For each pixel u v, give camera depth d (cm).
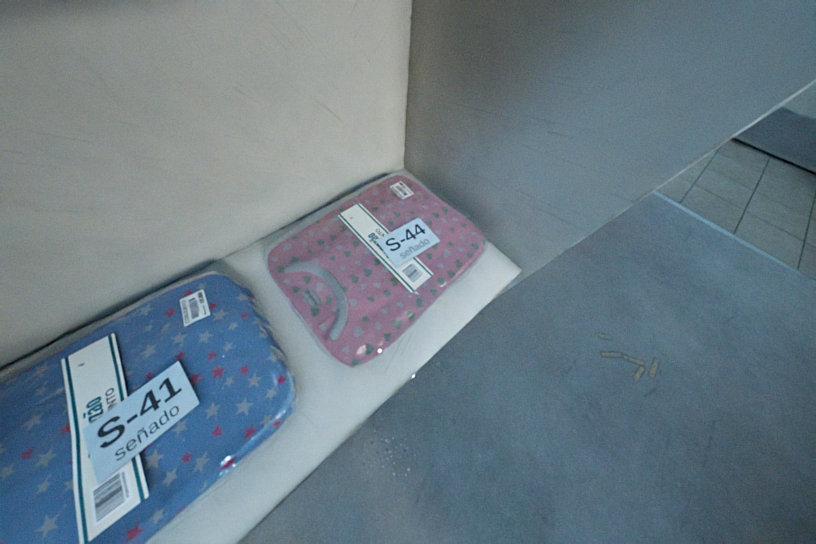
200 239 26.1
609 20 13.5
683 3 11.4
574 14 14.5
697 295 82.3
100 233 19.8
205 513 18.2
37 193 15.9
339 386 23.2
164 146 18.4
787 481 56.7
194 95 17.4
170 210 22.0
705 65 11.9
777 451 59.7
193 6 14.5
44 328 22.3
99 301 23.8
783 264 91.9
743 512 53.2
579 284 81.7
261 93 20.0
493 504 51.4
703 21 11.3
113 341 20.8
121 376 19.5
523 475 54.2
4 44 11.7
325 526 48.1
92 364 19.7
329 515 49.0
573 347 70.2
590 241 92.2
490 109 22.3
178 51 15.4
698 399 64.9
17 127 13.6
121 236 20.9
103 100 14.9
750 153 133.5
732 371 69.4
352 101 26.0
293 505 49.4
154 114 16.8
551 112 18.5
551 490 53.2
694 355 71.2
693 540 50.4
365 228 29.1
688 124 13.4
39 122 13.9
